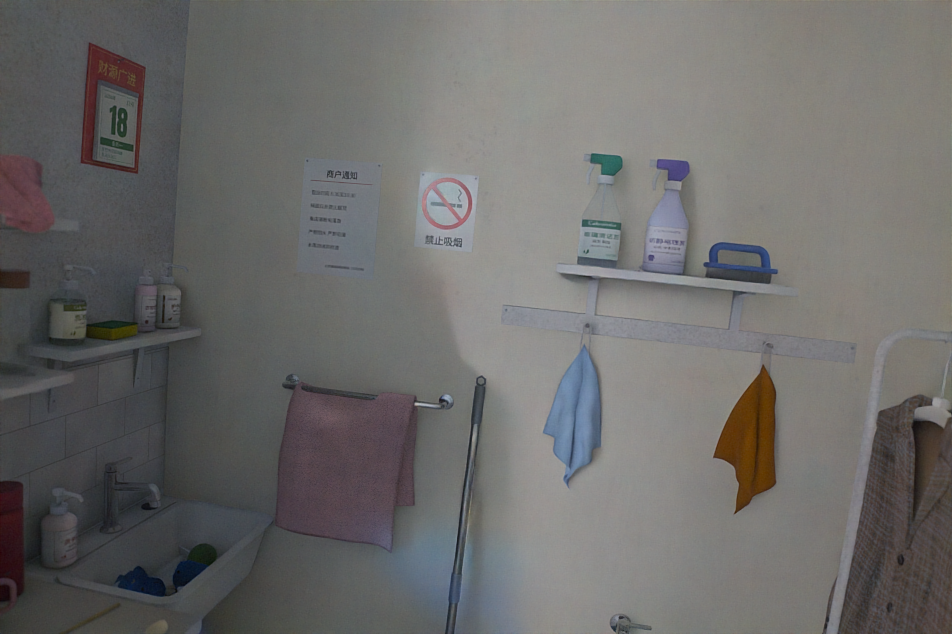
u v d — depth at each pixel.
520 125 1.565
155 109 1.594
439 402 1.650
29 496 1.316
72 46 1.305
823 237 1.477
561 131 1.551
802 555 1.543
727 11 1.468
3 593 1.127
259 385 1.730
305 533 1.656
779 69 1.461
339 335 1.682
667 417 1.568
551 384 1.606
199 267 1.729
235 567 1.537
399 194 1.626
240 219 1.699
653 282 1.547
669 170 1.437
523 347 1.609
